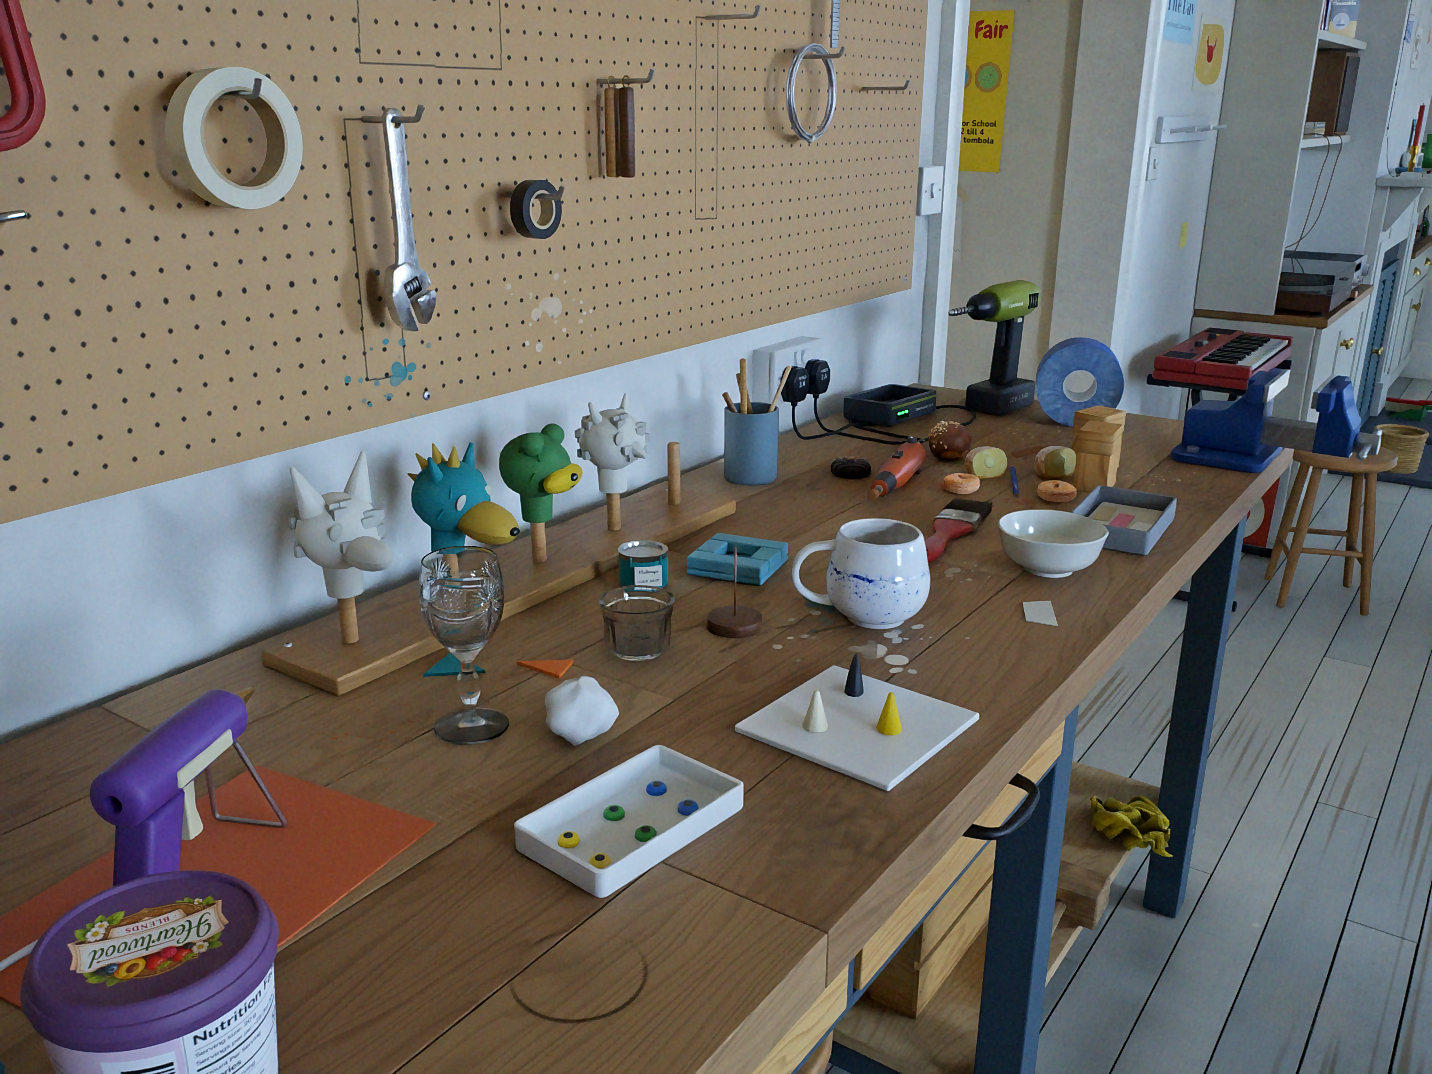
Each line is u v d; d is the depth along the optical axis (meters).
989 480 1.683
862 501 1.593
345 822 0.872
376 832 0.860
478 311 1.324
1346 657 3.236
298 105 1.091
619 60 1.430
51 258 0.940
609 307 1.505
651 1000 0.702
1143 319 3.563
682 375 1.704
